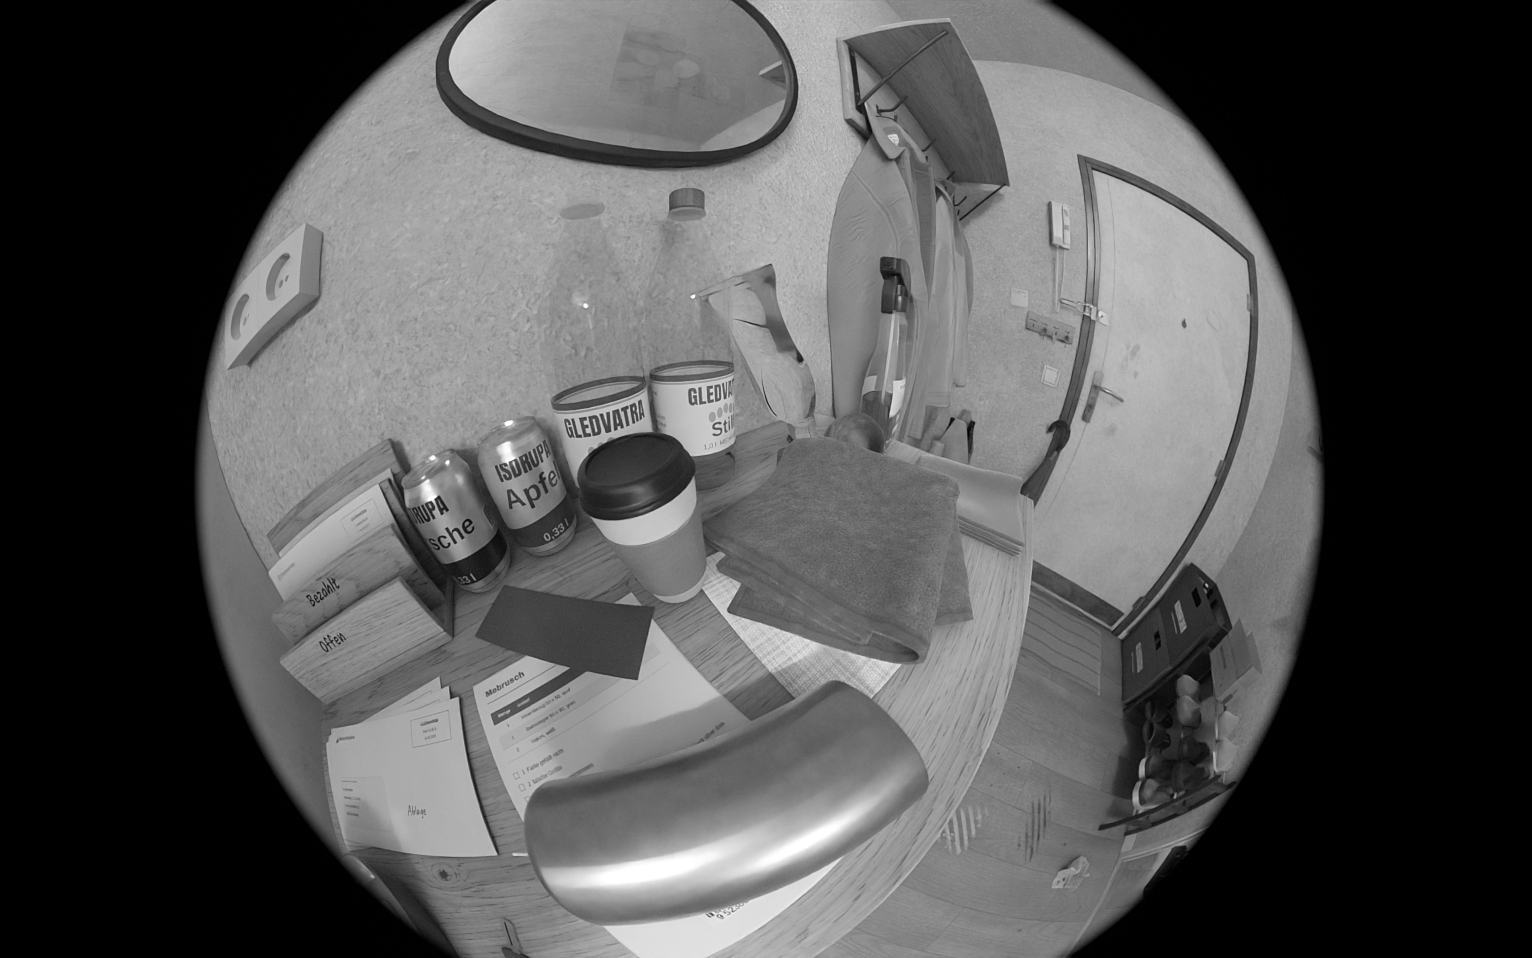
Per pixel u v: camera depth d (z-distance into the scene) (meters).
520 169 0.094
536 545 0.199
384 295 0.064
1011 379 0.907
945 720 0.109
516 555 0.211
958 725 0.105
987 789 0.389
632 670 0.142
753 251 0.312
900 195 0.322
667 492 0.129
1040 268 0.589
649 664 0.147
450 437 0.169
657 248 0.235
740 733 0.080
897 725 0.067
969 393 1.083
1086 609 0.806
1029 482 0.903
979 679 0.126
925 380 0.588
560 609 0.171
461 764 0.053
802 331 0.442
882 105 0.238
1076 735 0.377
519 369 0.199
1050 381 0.764
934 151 0.431
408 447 0.135
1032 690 0.633
